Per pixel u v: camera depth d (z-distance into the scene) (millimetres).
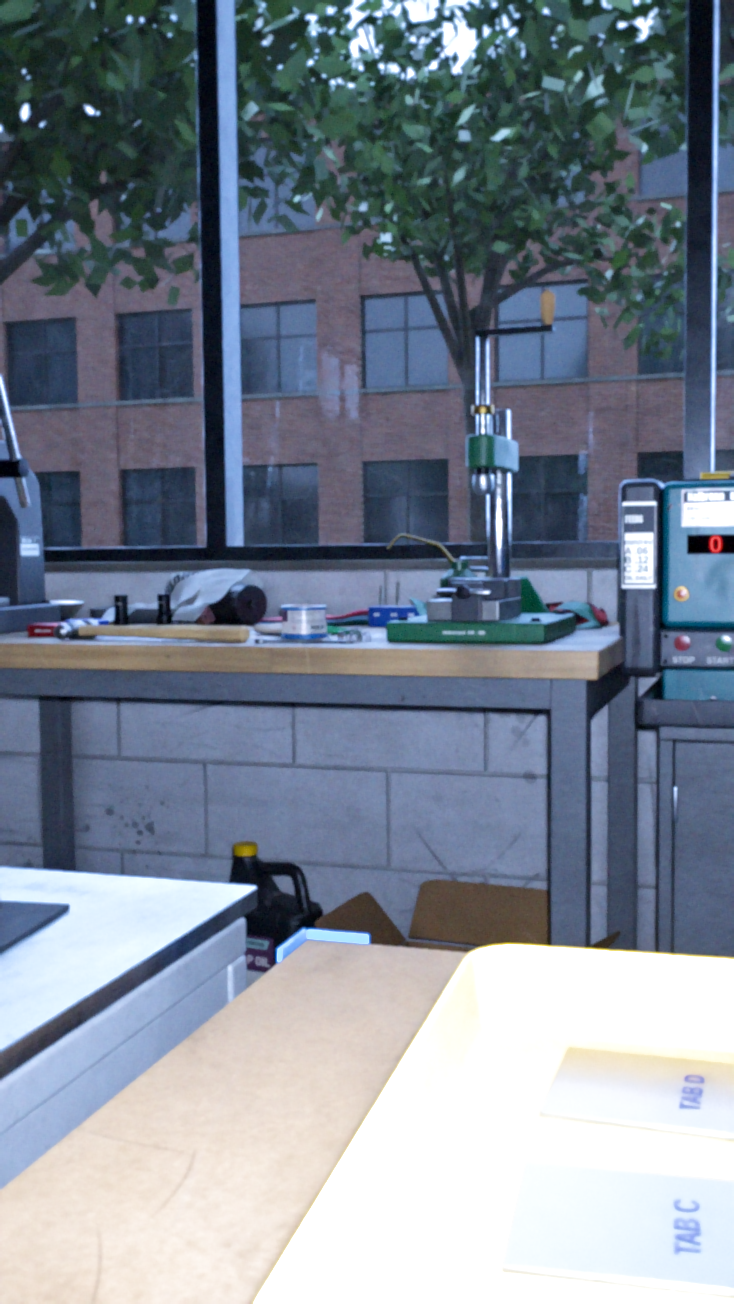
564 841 1776
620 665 1998
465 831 2535
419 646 1818
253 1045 506
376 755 2580
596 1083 452
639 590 1976
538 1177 385
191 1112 446
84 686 1992
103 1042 521
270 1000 557
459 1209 371
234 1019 535
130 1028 543
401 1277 336
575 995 508
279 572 2615
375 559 2610
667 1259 340
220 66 2646
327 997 560
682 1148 407
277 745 2644
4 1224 373
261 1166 406
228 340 2701
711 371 2386
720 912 1846
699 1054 483
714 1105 433
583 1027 504
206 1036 516
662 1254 342
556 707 1766
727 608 1943
